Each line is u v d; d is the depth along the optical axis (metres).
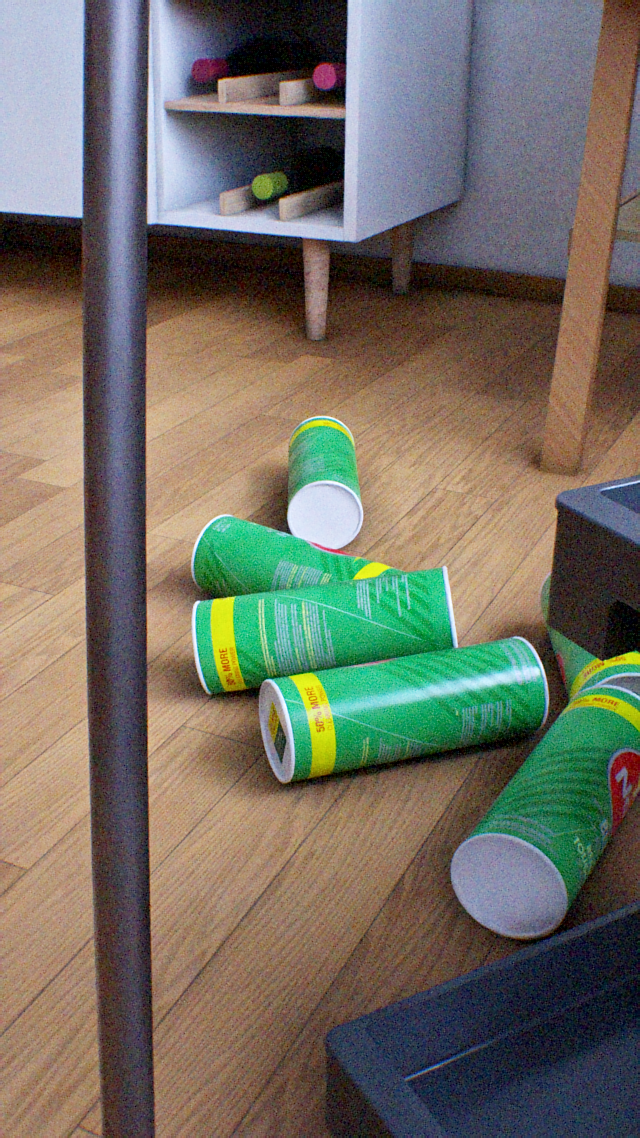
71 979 0.642
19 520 1.181
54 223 2.344
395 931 0.681
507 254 2.002
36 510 1.203
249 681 0.875
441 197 1.900
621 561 0.436
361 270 2.107
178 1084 0.581
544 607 0.956
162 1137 0.553
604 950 0.592
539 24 1.841
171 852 0.740
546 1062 0.563
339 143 1.879
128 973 0.065
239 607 0.874
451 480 1.287
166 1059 0.595
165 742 0.846
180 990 0.638
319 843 0.750
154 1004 0.628
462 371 1.638
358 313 1.908
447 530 1.173
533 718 0.827
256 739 0.851
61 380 1.583
